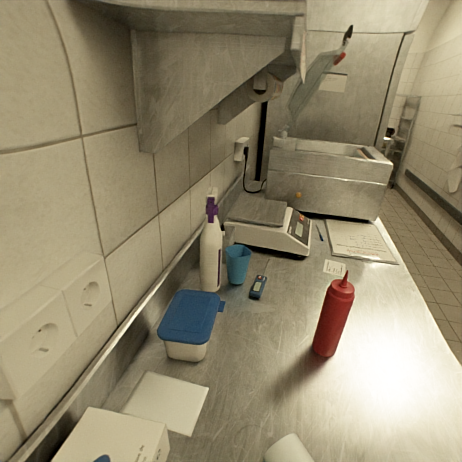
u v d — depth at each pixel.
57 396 0.408
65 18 0.332
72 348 0.425
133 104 0.484
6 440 0.355
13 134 0.286
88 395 0.423
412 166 4.226
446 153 3.266
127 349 0.528
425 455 0.445
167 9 0.309
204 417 0.467
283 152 1.165
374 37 1.587
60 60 0.327
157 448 0.356
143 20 0.372
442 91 3.610
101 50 0.385
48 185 0.338
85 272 0.374
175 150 0.685
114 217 0.485
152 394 0.495
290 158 1.170
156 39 0.445
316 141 1.459
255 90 0.554
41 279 0.349
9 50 0.282
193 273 0.821
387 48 1.597
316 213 1.297
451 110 3.313
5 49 0.279
